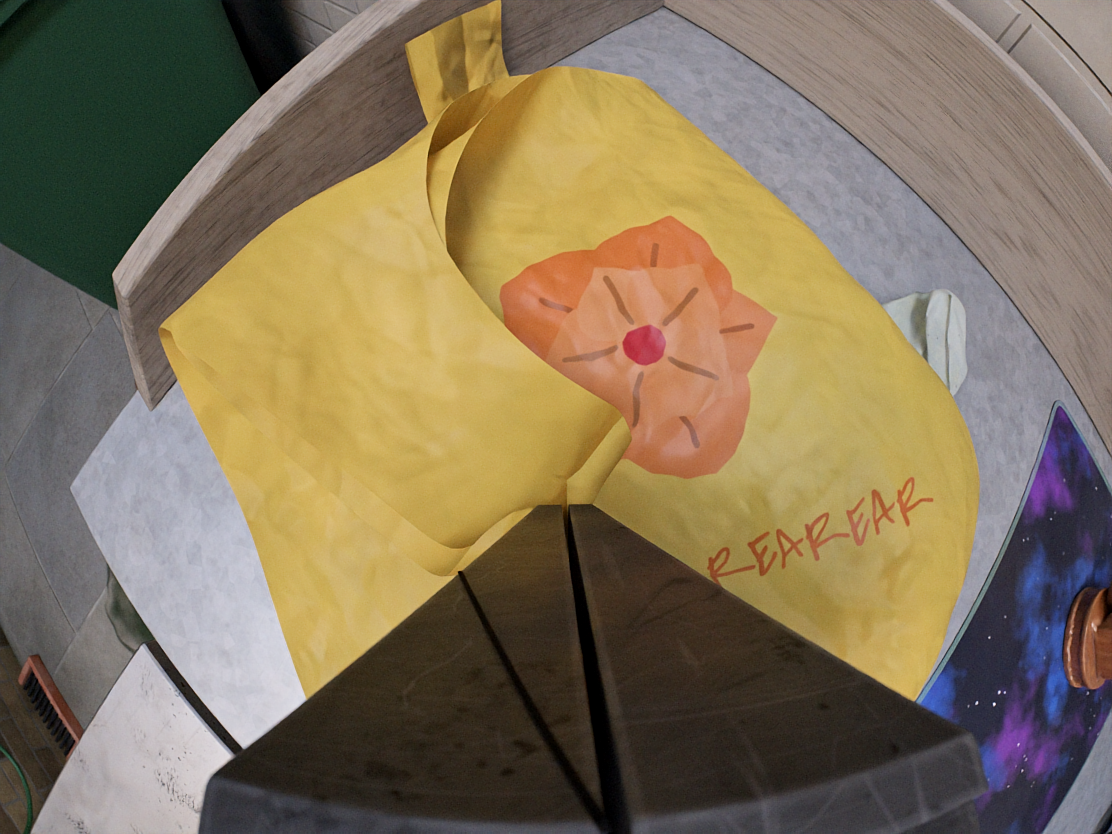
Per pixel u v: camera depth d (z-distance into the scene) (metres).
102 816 0.151
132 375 1.018
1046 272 0.198
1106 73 0.104
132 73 0.412
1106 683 0.179
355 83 0.160
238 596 0.175
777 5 0.211
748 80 0.252
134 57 0.396
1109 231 0.145
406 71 0.175
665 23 0.260
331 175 0.190
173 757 0.172
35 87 0.291
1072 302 0.192
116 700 0.175
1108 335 0.179
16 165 0.337
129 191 0.552
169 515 0.180
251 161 0.150
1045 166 0.158
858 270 0.226
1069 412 0.220
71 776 0.155
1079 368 0.211
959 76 0.165
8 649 0.777
